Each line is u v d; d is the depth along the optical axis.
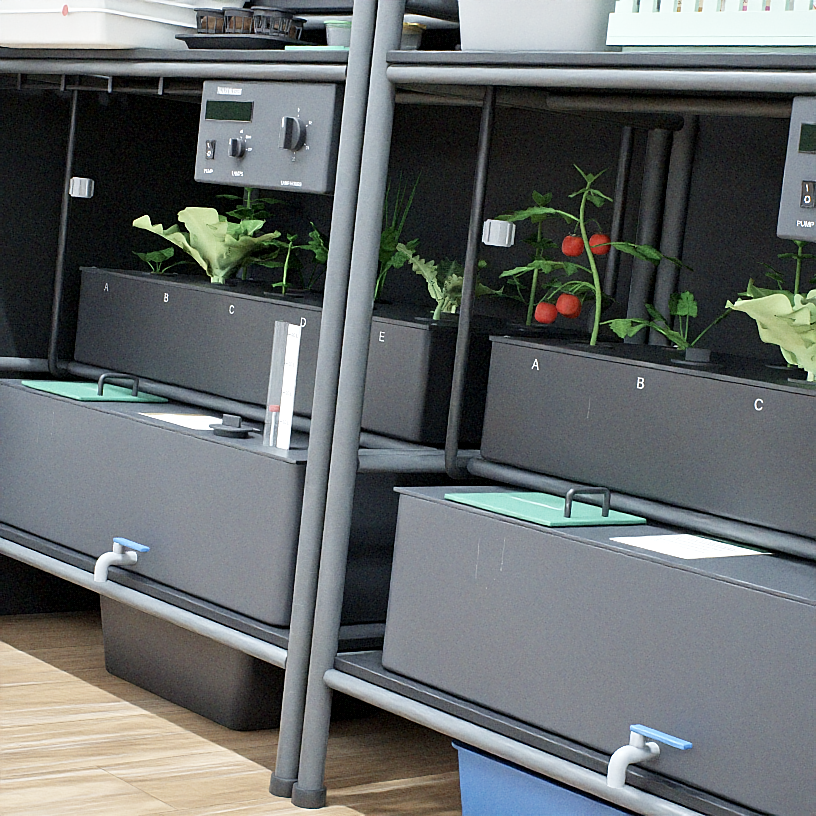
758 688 1.849
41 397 2.874
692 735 1.910
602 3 2.037
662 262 2.608
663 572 1.942
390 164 3.072
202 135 2.528
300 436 2.660
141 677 2.789
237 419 2.577
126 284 2.999
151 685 2.770
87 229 3.170
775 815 1.832
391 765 2.544
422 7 2.270
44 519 2.861
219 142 2.499
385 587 2.529
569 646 2.040
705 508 2.111
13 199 3.075
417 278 3.018
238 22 2.549
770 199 2.496
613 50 2.065
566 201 2.775
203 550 2.550
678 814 1.885
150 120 3.217
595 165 2.733
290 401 2.493
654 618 1.950
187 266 3.306
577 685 2.030
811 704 1.802
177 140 3.257
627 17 1.966
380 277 2.724
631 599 1.974
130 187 3.211
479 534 2.148
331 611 2.303
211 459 2.540
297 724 2.352
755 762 1.850
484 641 2.139
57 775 2.347
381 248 2.671
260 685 2.619
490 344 2.535
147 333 2.952
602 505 2.237
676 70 1.905
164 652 2.734
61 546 2.829
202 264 2.952
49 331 3.151
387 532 2.517
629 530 2.116
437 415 2.493
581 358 2.256
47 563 2.797
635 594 1.970
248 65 2.445
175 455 2.604
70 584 3.246
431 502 2.210
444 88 2.308
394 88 2.250
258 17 2.526
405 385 2.493
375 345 2.540
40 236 3.116
